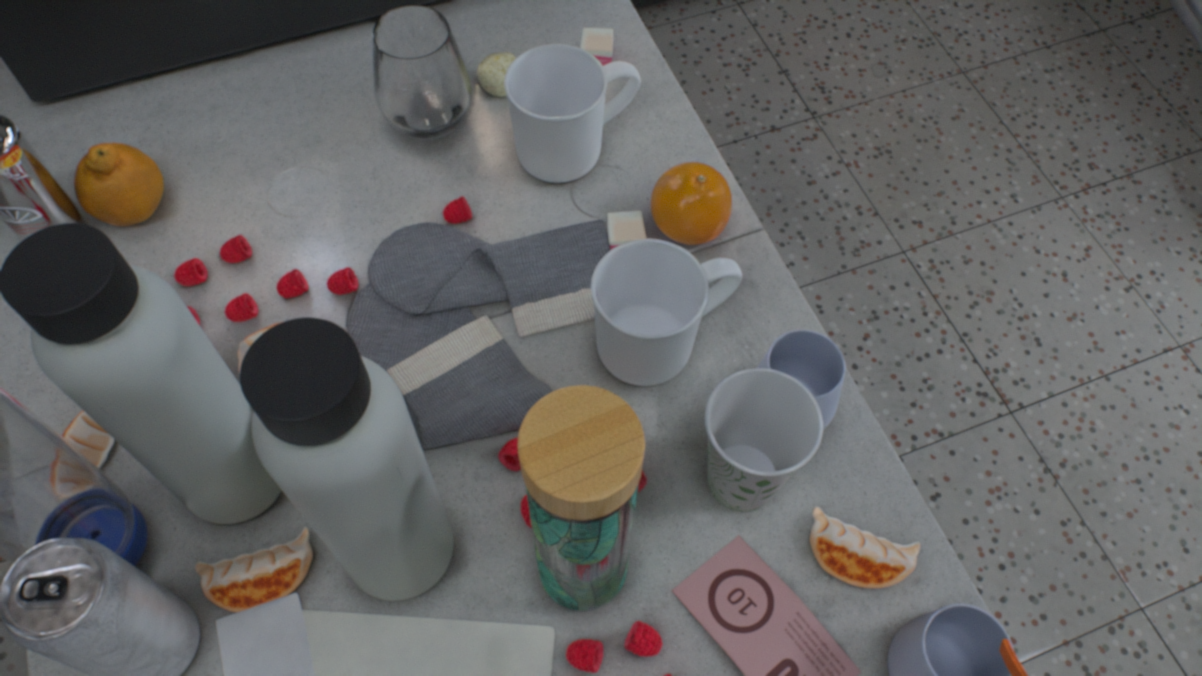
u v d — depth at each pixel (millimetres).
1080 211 2079
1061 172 2132
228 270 833
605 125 924
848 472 751
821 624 692
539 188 884
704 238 828
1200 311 1957
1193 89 2265
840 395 784
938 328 1926
